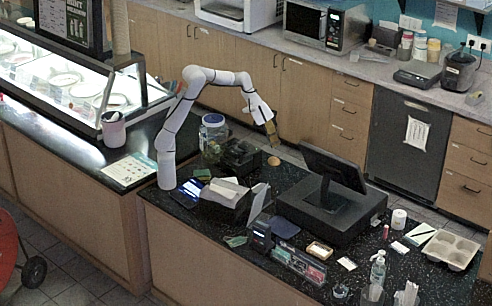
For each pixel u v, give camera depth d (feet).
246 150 11.934
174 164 11.334
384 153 15.217
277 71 16.449
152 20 18.988
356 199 10.695
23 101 14.045
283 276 9.626
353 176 10.046
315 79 15.709
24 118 13.459
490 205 13.769
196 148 12.459
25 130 13.033
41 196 14.121
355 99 15.130
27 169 14.056
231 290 10.953
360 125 15.346
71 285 13.017
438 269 9.734
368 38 16.025
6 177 15.114
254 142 17.795
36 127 13.136
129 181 11.508
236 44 17.044
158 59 19.548
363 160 15.722
